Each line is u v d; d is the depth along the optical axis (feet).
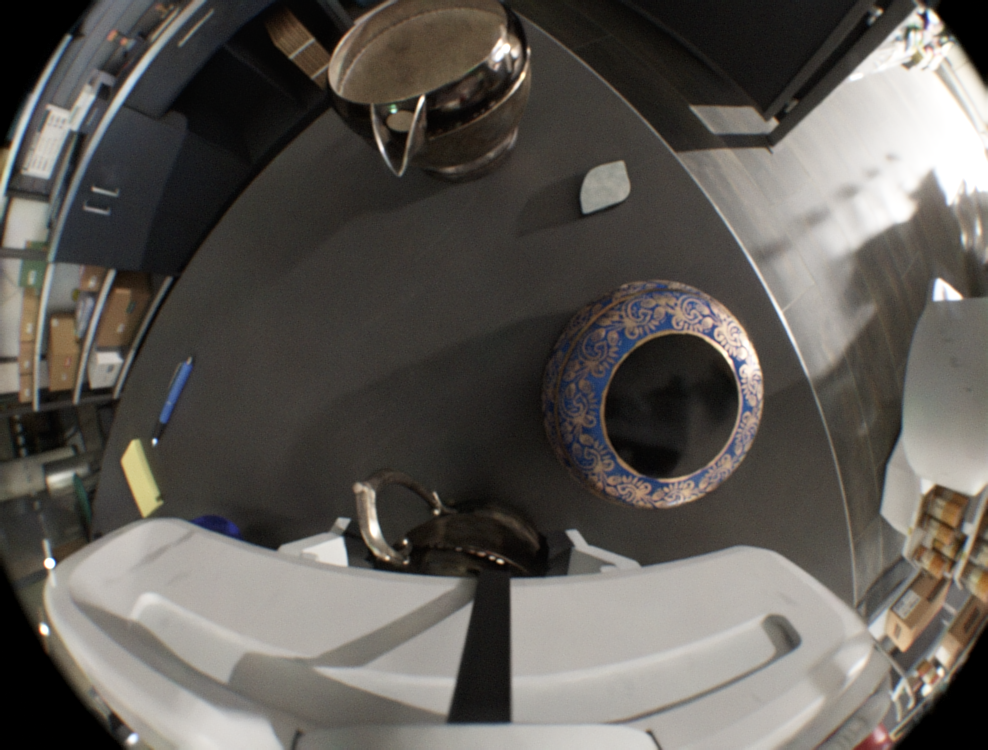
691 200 0.570
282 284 0.677
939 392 0.374
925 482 0.456
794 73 1.867
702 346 0.444
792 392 0.559
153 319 4.467
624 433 0.460
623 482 0.474
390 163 0.357
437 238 0.630
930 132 2.243
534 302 0.614
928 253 2.707
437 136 0.393
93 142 1.151
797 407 0.558
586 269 0.601
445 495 0.650
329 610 0.191
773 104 2.456
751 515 0.578
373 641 0.172
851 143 2.882
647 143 0.573
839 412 3.187
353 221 0.649
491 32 0.419
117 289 3.166
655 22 2.814
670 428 0.446
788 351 0.557
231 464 0.724
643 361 0.454
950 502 1.429
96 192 1.634
